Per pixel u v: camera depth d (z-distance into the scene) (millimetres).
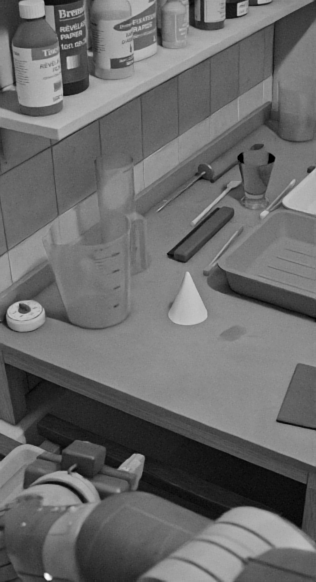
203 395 1340
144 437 2029
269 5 1801
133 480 759
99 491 728
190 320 1501
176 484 1429
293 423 1269
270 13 1742
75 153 1605
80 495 707
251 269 1646
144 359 1423
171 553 417
